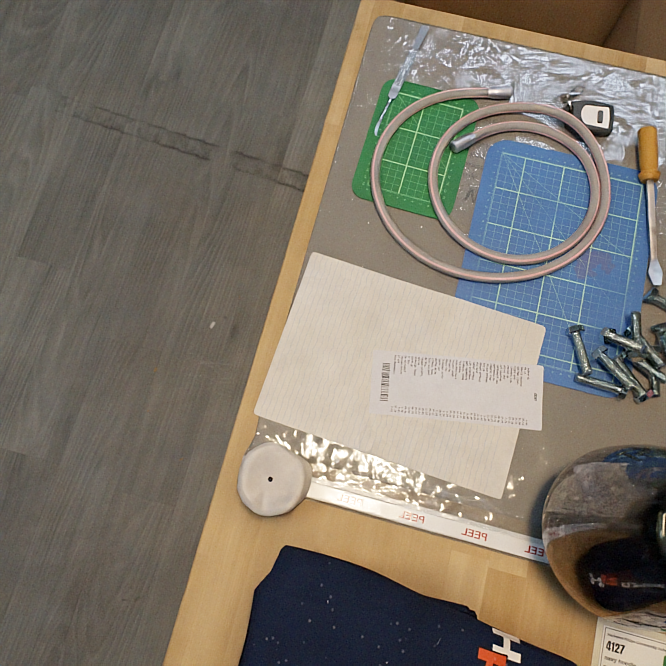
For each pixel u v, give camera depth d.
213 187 1.860
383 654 0.653
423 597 0.689
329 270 0.836
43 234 1.823
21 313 1.763
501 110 0.885
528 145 0.882
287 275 0.837
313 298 0.828
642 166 0.855
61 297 1.775
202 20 2.008
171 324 1.754
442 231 0.852
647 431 0.784
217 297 1.774
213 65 1.966
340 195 0.866
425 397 0.794
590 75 0.914
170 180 1.866
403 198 0.862
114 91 1.943
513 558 0.747
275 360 0.807
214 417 1.689
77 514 1.626
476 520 0.758
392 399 0.794
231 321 1.757
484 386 0.797
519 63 0.919
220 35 1.994
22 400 1.701
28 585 1.583
